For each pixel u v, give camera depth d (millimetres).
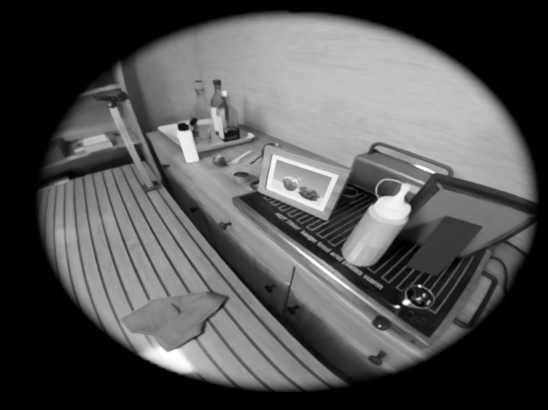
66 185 756
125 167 892
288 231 413
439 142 498
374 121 597
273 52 712
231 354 341
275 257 490
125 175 835
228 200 557
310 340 718
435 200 277
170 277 469
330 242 395
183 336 350
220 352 342
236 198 501
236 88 997
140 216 635
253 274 778
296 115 810
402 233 383
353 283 324
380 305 296
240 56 848
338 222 443
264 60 766
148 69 1004
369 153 548
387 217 262
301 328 706
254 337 372
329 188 409
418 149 547
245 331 380
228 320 397
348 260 346
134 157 649
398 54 443
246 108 1026
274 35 660
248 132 1020
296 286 492
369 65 512
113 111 522
